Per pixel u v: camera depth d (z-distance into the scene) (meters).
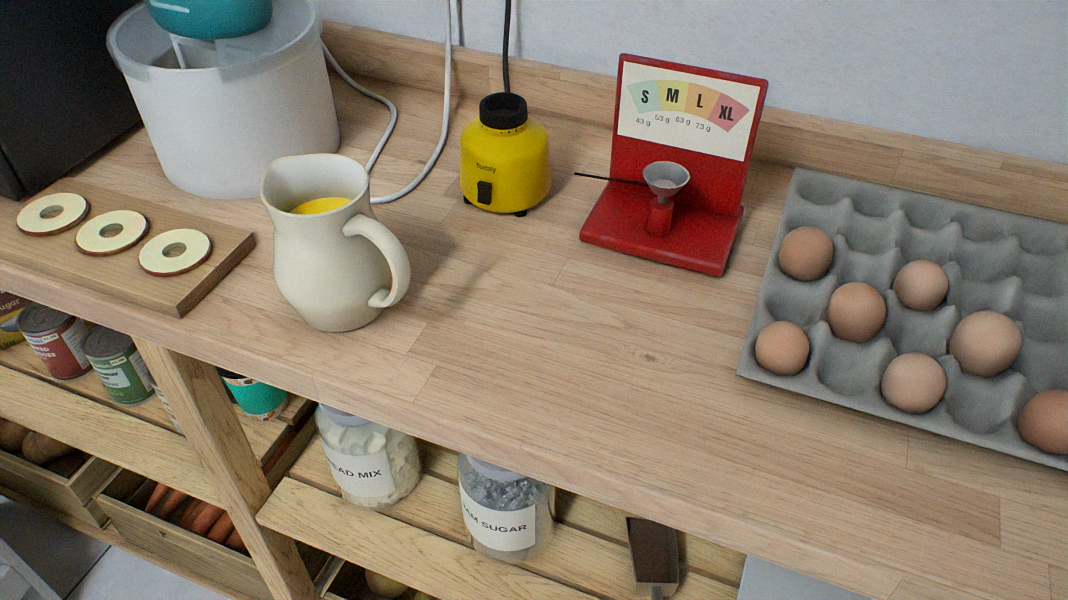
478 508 0.860
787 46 0.788
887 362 0.603
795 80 0.809
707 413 0.605
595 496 0.587
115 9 0.820
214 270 0.702
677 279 0.714
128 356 1.055
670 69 0.670
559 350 0.652
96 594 1.426
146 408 1.108
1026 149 0.765
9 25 0.720
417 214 0.784
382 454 0.907
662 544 0.954
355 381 0.629
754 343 0.623
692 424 0.597
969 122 0.769
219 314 0.684
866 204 0.774
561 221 0.775
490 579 0.925
